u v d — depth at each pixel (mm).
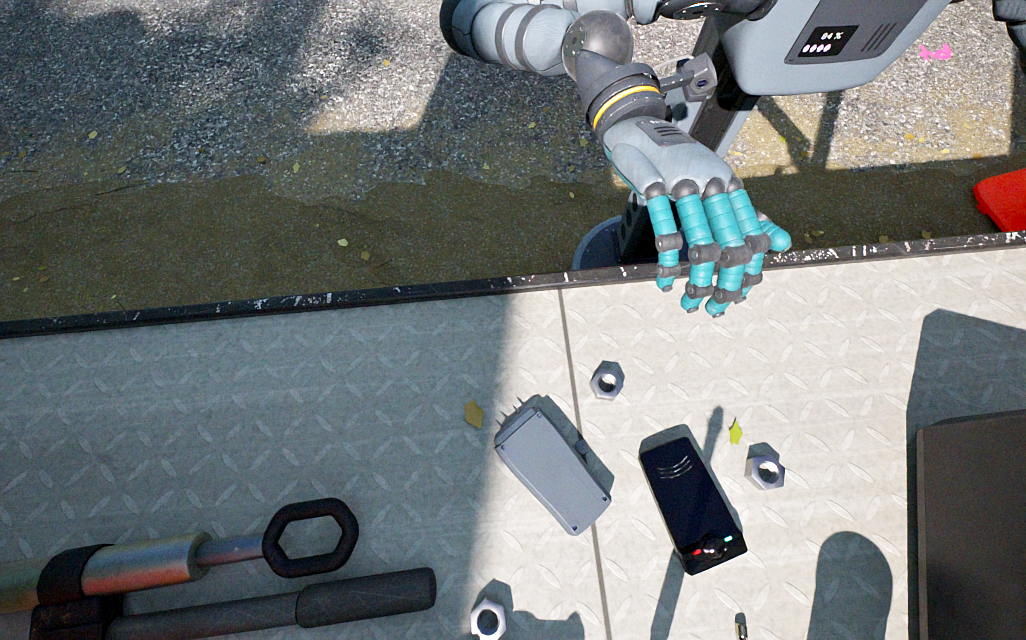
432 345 523
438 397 500
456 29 545
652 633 411
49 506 468
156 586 409
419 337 528
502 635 413
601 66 373
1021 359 497
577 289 545
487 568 434
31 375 524
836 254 540
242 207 1790
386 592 401
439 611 422
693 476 443
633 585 426
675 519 429
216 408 502
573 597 423
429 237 1710
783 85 596
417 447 480
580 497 433
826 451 466
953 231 1655
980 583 357
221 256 1705
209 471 477
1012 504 352
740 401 488
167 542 418
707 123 887
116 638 396
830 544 434
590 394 496
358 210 1766
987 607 347
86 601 402
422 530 449
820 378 495
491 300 543
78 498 470
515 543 442
